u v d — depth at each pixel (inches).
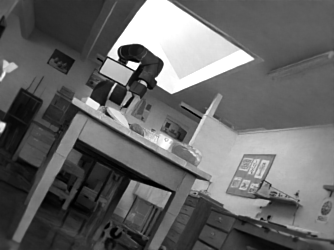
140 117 346.34
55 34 317.79
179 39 280.23
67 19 270.17
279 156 203.11
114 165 102.72
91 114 74.55
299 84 192.98
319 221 148.22
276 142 213.47
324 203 151.37
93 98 114.98
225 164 257.69
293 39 158.56
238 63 209.66
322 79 175.93
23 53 320.89
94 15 240.46
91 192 299.92
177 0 176.65
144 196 331.76
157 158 80.50
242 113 277.12
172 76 316.52
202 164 255.58
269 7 146.57
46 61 326.35
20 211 104.36
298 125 244.24
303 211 161.22
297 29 150.29
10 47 317.82
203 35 248.59
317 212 152.47
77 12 248.85
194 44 265.70
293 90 202.78
